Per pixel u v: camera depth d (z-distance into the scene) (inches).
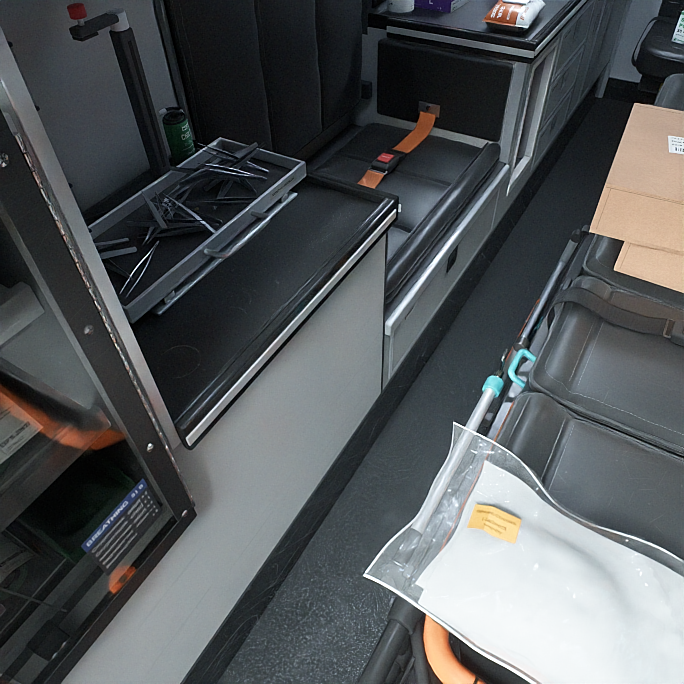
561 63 67.21
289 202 37.52
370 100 65.63
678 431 36.29
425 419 58.40
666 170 40.79
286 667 43.09
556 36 60.29
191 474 27.82
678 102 59.74
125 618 27.32
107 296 18.80
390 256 47.01
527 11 53.92
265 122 50.13
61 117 33.81
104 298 18.72
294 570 48.18
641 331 41.66
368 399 48.93
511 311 68.82
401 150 58.93
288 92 51.25
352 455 51.52
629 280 46.66
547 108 69.57
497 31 55.87
